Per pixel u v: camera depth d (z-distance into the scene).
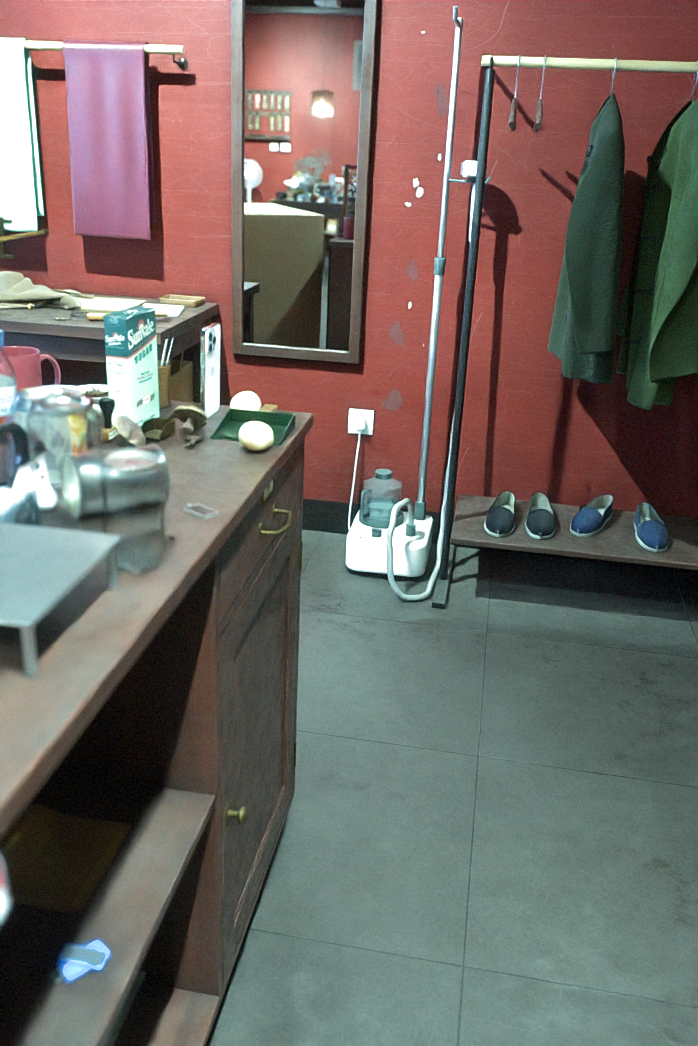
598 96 2.657
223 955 1.393
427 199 2.840
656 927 1.676
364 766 2.073
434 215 2.853
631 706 2.346
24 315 2.717
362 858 1.805
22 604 0.783
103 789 1.257
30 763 0.673
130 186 2.880
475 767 2.087
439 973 1.562
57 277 3.139
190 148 2.908
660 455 3.000
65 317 2.716
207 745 1.229
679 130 2.287
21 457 1.094
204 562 1.036
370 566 2.951
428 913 1.683
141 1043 1.320
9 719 0.722
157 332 2.574
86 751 1.269
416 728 2.217
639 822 1.938
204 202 2.962
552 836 1.887
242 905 1.492
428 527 3.054
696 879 1.792
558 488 3.100
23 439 1.091
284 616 1.610
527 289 2.885
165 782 1.264
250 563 1.298
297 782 2.011
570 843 1.870
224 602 1.184
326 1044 1.429
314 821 1.898
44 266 3.133
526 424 3.040
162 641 1.181
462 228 2.853
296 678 1.751
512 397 3.016
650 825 1.931
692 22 2.551
